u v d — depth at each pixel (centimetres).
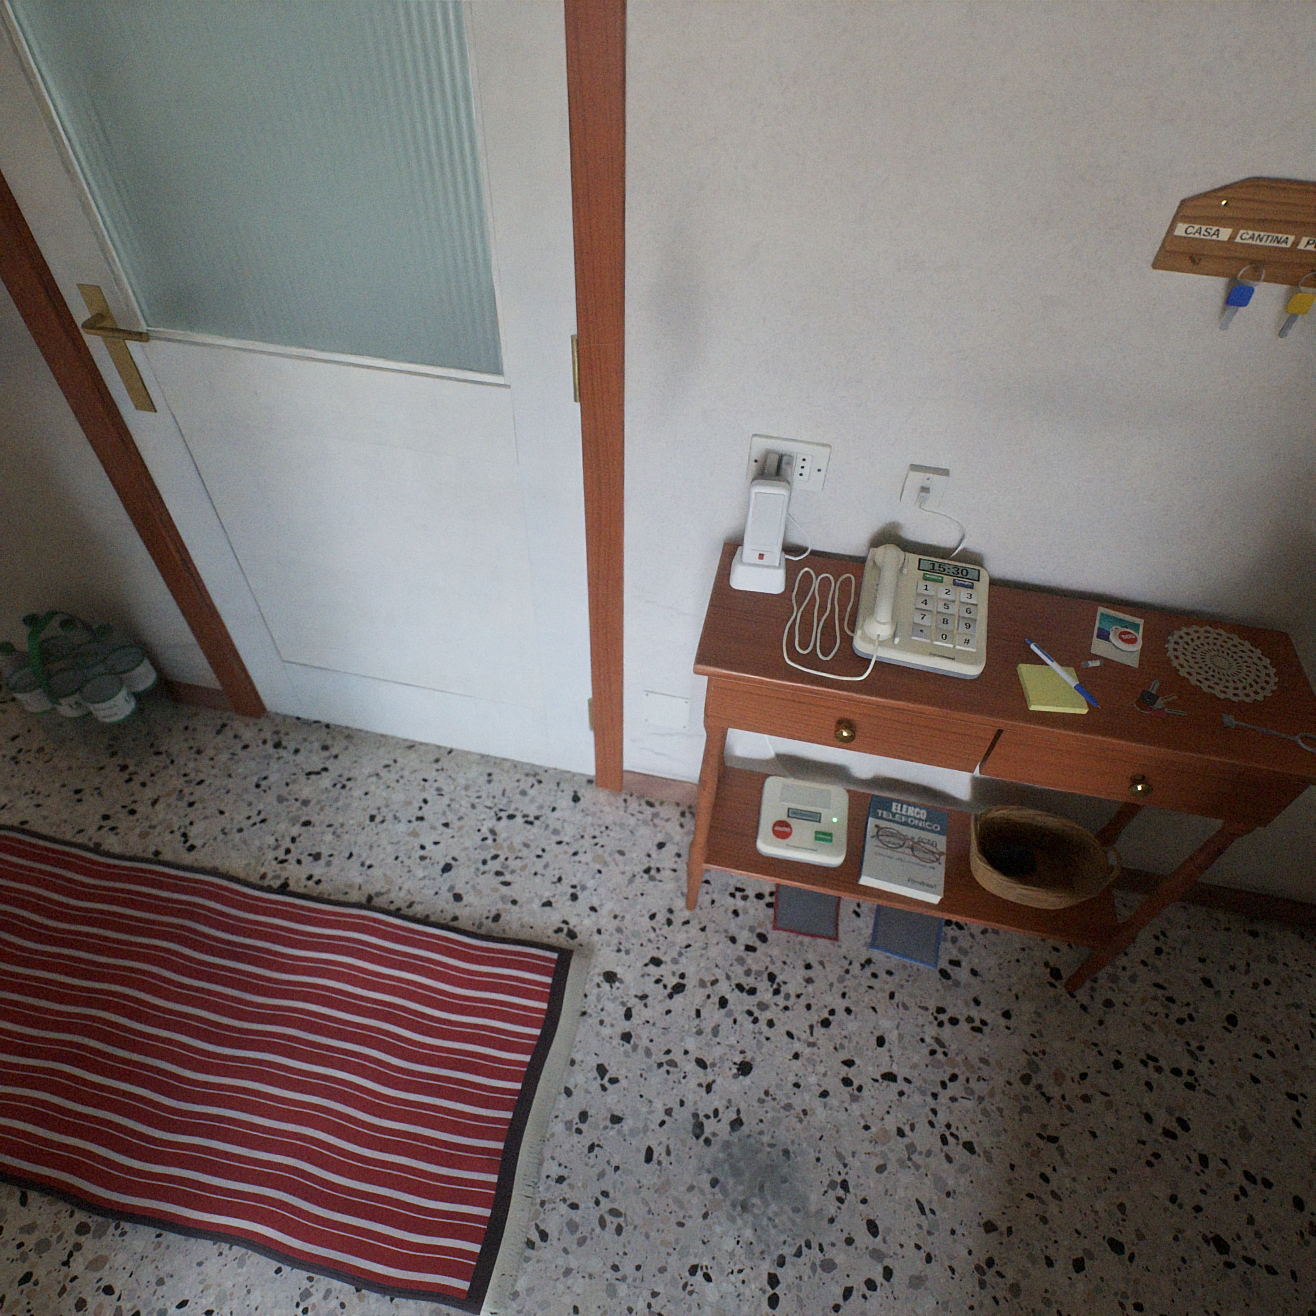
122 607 187.2
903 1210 140.3
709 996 163.9
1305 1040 161.1
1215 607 125.8
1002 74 85.2
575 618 159.7
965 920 154.0
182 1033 155.7
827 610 123.3
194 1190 138.4
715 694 121.0
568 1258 134.5
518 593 158.9
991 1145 147.3
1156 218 91.4
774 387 115.5
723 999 163.6
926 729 116.7
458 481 142.2
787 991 165.0
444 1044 155.8
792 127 92.6
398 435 137.0
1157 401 105.6
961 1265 135.2
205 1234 134.3
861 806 169.2
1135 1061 157.7
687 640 155.7
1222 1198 142.6
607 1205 139.6
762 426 120.3
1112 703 113.0
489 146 101.9
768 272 104.5
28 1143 142.3
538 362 121.9
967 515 123.6
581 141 96.9
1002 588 128.3
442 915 173.8
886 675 115.3
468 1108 148.5
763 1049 157.4
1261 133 84.1
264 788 193.7
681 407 120.8
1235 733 110.0
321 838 185.2
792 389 115.1
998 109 87.4
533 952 167.9
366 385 131.2
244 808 189.9
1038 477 116.7
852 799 170.3
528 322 117.6
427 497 146.3
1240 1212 141.2
